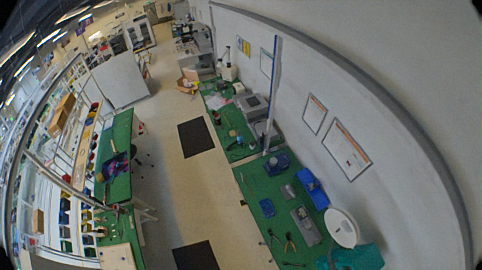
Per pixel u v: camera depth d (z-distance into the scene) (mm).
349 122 999
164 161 2768
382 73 626
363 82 491
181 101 3753
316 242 1246
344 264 782
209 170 2659
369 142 871
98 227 1220
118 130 2267
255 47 1901
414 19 300
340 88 973
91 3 3529
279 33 856
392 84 591
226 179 2560
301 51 1189
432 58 309
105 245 1187
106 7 6955
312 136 1494
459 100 227
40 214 566
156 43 6910
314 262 1186
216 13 2756
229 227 2104
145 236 1945
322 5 766
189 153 2853
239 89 2470
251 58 2140
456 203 158
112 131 2261
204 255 1841
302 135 1659
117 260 1090
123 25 4935
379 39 549
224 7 1430
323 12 794
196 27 3599
